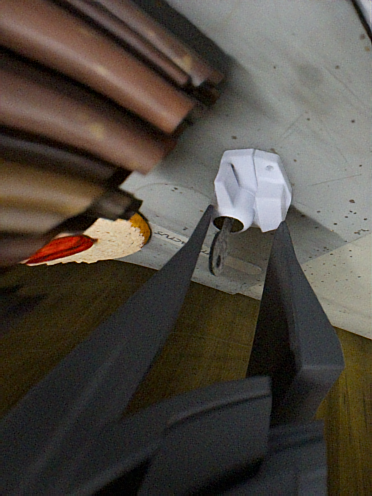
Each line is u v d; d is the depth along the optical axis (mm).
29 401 85
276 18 110
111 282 241
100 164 68
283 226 165
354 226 210
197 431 87
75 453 81
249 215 160
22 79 55
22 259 75
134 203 101
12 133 62
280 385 115
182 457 85
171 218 204
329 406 333
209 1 106
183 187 180
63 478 80
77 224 110
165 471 83
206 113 141
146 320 96
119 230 190
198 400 88
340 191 182
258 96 134
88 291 232
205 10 108
